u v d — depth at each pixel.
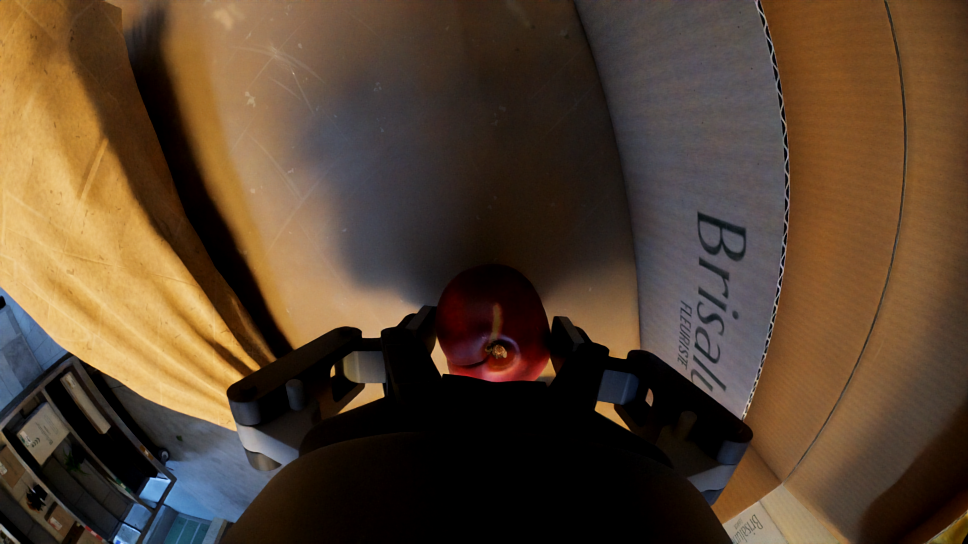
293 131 0.139
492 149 0.152
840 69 0.079
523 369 0.129
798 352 0.179
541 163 0.156
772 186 0.064
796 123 0.133
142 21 0.091
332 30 0.122
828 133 0.109
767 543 0.190
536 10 0.126
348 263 0.168
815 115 0.114
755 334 0.085
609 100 0.140
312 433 0.055
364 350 0.106
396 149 0.148
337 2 0.116
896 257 0.076
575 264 0.178
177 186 0.139
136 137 0.089
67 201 0.053
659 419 0.078
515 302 0.128
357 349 0.106
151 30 0.097
